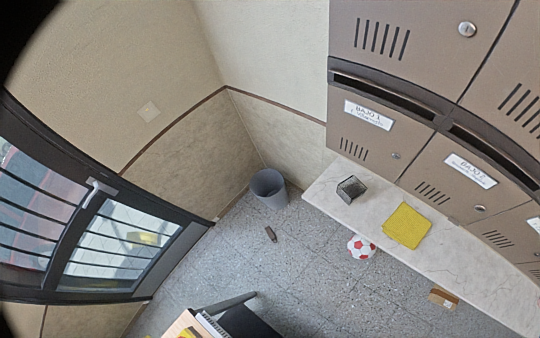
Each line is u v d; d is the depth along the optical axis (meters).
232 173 1.330
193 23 0.446
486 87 0.166
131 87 0.448
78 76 0.240
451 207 0.416
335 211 0.679
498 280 0.529
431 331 1.099
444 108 0.239
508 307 0.473
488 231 0.378
